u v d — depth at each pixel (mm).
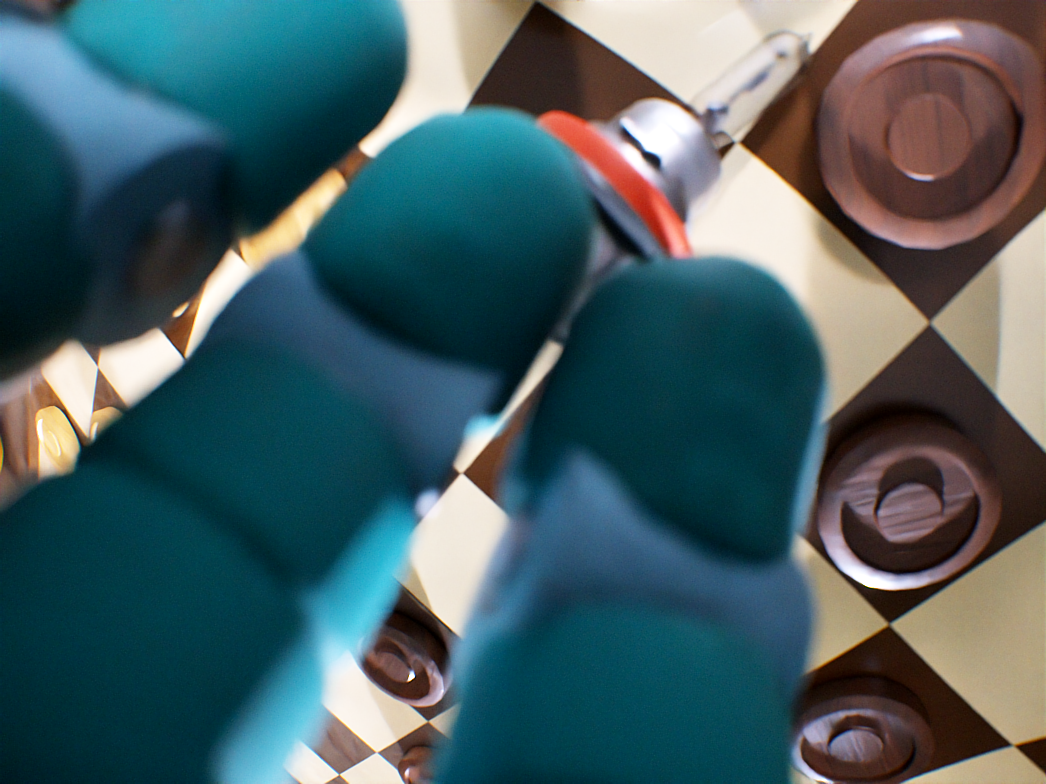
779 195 79
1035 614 81
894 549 83
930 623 90
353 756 190
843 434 87
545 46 85
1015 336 70
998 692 88
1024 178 59
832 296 81
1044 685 84
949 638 89
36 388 207
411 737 168
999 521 79
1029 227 65
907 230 67
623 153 57
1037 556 78
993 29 56
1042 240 65
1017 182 59
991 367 73
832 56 69
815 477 91
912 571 82
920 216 67
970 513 76
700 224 86
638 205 58
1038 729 87
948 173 63
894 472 80
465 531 127
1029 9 58
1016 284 68
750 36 73
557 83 87
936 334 76
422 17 91
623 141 62
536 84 88
